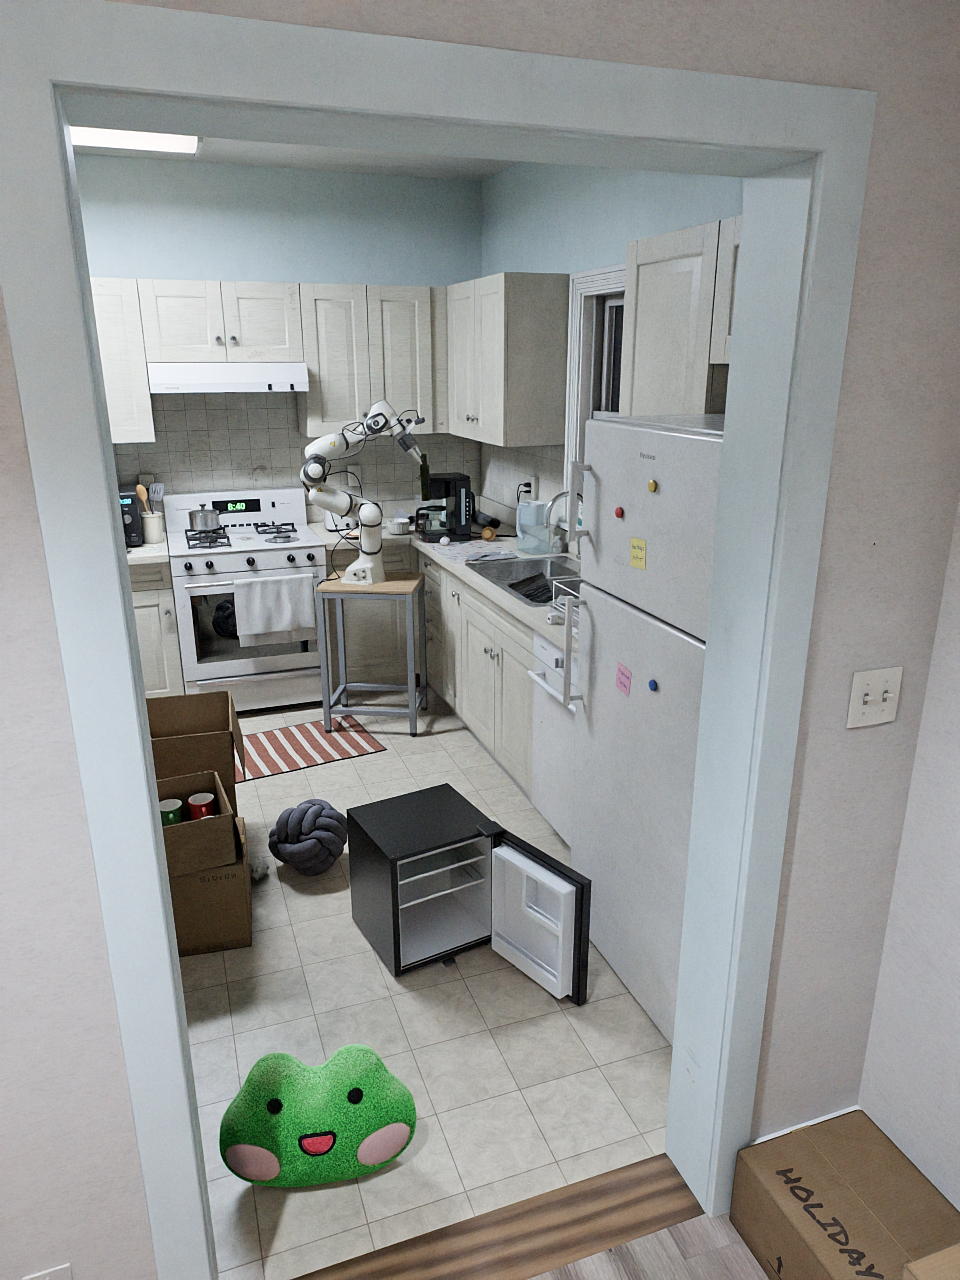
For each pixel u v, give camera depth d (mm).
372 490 5181
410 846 2628
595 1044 2445
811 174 1322
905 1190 1798
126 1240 1466
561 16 1137
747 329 1498
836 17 1262
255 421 4846
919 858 1787
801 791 1690
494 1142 2143
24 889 1234
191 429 4748
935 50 1329
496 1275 1831
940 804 1721
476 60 1101
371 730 4507
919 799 1769
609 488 2364
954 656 1652
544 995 2632
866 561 1577
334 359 4583
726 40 1218
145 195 4369
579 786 2758
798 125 1272
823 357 1400
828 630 1594
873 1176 1828
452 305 4575
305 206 4625
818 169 1314
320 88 1053
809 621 1549
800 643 1557
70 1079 1344
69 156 1040
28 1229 1396
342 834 3225
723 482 1607
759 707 1587
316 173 4598
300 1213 1969
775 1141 1908
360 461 5107
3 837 1203
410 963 2715
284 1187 2030
